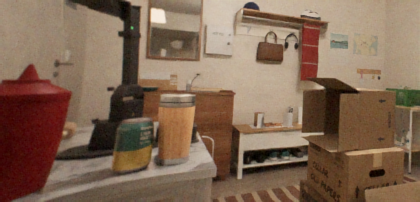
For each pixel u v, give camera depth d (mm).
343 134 1298
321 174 1518
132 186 636
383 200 1229
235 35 3181
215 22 3081
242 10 2939
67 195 599
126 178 646
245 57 3231
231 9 3164
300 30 3569
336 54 3823
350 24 3944
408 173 3164
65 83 2250
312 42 3356
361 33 4035
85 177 675
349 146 1326
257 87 3293
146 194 663
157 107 2441
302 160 3145
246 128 2938
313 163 1622
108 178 654
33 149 619
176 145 730
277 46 3295
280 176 2908
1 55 1611
